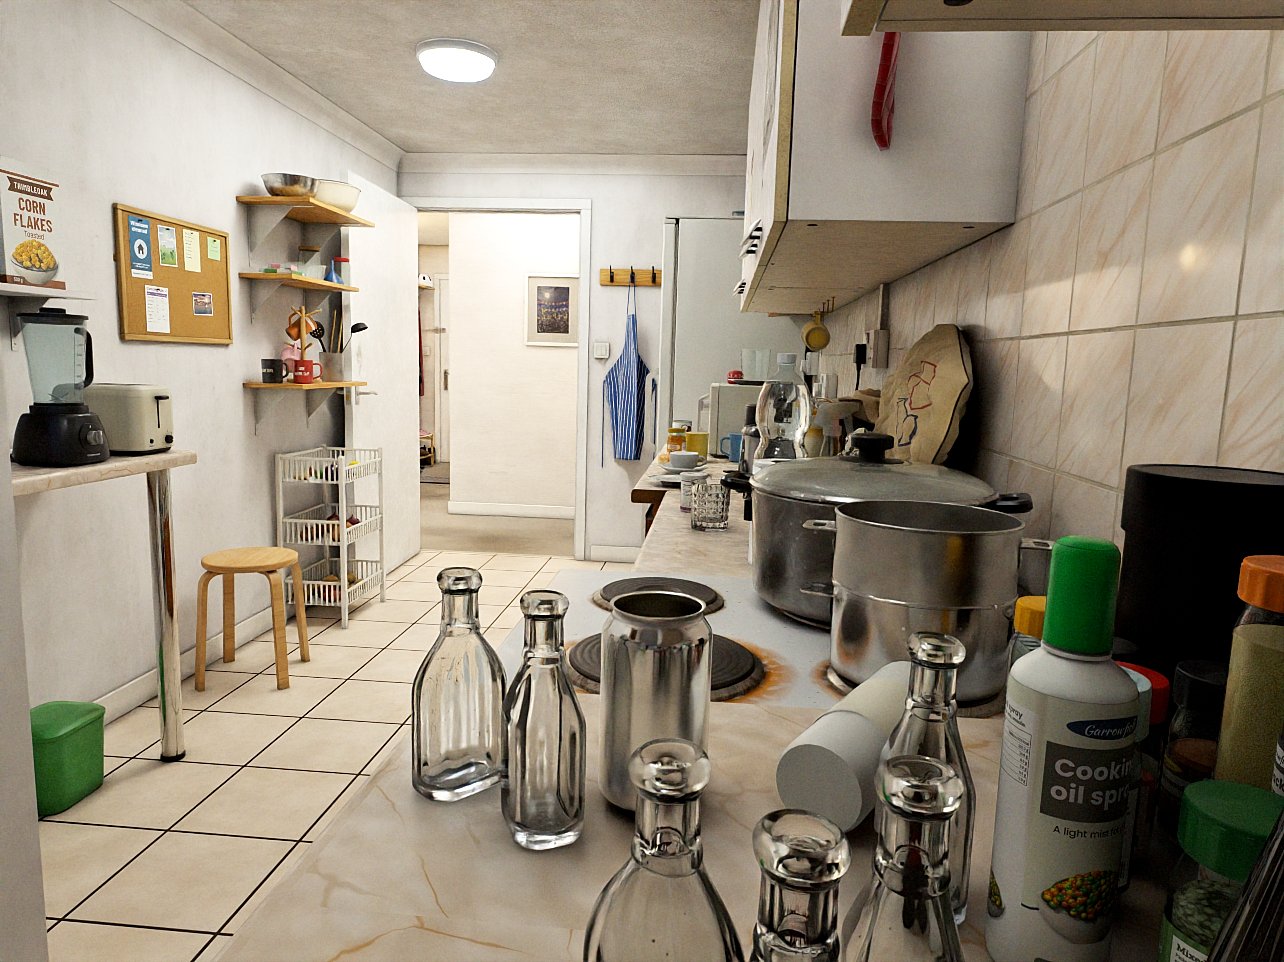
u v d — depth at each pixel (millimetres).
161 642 2391
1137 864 459
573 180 4769
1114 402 808
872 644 726
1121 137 816
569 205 4776
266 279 3377
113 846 2020
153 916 1775
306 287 3727
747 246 1673
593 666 775
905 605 702
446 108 3889
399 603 4073
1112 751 342
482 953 376
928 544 692
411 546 4976
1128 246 793
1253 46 614
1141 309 763
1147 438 743
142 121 2735
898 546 702
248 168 3349
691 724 482
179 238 2927
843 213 1129
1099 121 866
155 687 2893
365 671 3184
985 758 580
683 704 477
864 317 2261
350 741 2604
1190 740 486
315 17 2881
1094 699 340
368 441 4249
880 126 1067
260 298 3405
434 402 9471
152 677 2875
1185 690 461
